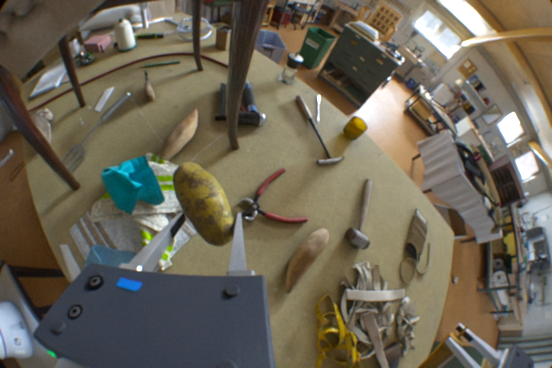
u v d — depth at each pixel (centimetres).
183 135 40.5
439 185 156.7
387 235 53.9
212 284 6.9
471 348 69.3
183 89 52.3
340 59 197.7
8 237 42.4
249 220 41.1
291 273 36.4
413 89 407.9
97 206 29.6
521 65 103.6
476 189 135.8
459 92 320.7
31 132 12.6
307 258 37.4
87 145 34.4
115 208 31.5
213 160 45.5
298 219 44.8
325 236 41.4
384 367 31.7
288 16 272.2
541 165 205.1
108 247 28.2
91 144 35.0
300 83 73.9
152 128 43.3
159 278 6.6
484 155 230.3
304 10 283.1
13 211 51.5
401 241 55.0
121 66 47.3
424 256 56.1
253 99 54.8
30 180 23.3
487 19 106.6
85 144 34.2
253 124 52.6
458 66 288.8
